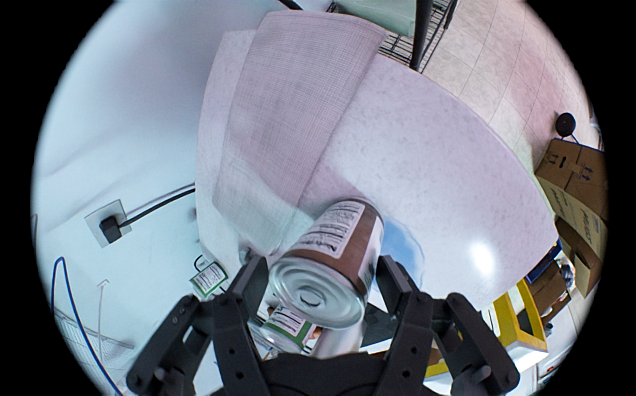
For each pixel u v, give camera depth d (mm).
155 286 430
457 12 299
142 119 191
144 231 321
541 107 273
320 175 173
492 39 279
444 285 155
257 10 208
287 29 109
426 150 121
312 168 167
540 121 318
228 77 170
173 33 121
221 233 322
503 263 111
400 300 69
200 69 237
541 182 411
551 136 288
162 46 124
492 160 94
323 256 86
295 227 216
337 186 169
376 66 108
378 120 128
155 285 429
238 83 162
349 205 145
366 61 105
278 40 118
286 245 239
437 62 550
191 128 324
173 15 87
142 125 198
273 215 212
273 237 225
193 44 176
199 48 195
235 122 182
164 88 195
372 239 117
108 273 203
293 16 100
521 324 544
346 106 133
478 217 116
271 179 190
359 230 115
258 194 211
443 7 299
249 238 237
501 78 385
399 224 156
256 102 160
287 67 131
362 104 128
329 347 176
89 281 125
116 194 200
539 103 273
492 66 383
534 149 414
